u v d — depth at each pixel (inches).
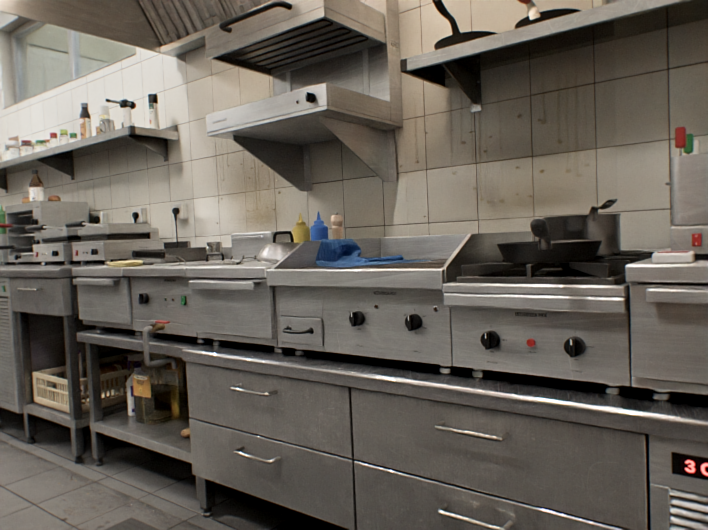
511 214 76.11
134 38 110.27
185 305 80.12
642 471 43.11
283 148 93.83
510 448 49.48
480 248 60.29
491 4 76.02
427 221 84.00
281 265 69.33
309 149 96.85
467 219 80.06
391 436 57.15
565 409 45.90
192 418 77.63
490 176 77.60
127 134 110.96
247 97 105.64
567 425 46.35
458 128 80.05
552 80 71.78
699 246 45.27
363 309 61.02
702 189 45.04
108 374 106.86
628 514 43.91
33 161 147.34
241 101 106.68
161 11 109.52
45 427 121.57
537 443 47.98
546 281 48.59
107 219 137.62
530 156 74.12
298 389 64.66
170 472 94.43
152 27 113.44
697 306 41.50
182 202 119.54
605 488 44.83
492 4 75.93
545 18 62.30
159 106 122.39
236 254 99.91
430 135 82.82
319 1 71.34
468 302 51.93
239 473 71.88
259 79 103.45
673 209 46.57
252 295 70.51
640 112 65.94
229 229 110.98
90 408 98.26
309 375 62.84
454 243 78.65
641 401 45.16
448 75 78.76
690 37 62.48
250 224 107.27
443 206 82.25
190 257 102.77
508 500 49.98
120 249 109.84
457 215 80.97
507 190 76.25
